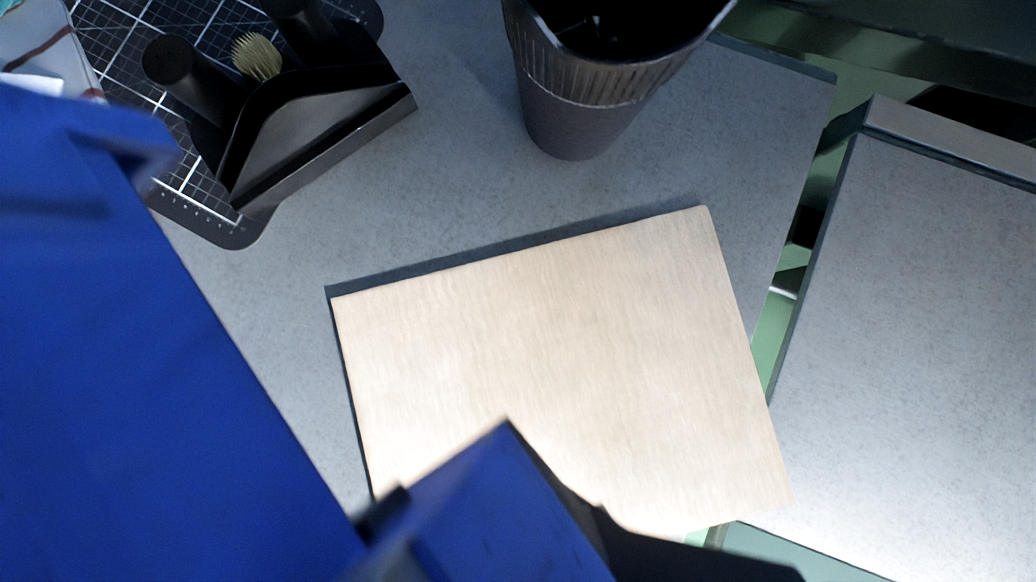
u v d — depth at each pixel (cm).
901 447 38.0
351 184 40.5
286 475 5.1
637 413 38.1
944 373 38.4
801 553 37.3
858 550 37.4
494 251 39.8
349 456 38.6
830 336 38.8
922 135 39.6
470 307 39.0
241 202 37.4
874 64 51.0
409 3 41.8
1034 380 38.2
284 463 5.2
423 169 40.5
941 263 39.1
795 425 38.3
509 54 41.3
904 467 37.8
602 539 8.4
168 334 5.0
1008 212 39.4
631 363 38.4
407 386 38.6
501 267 39.3
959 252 39.2
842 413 38.3
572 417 38.1
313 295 39.8
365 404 38.5
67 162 5.1
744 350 38.3
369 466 38.1
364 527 5.5
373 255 40.0
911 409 38.2
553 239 39.8
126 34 41.7
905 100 61.2
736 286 39.2
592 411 38.1
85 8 42.0
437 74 41.2
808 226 56.5
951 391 38.3
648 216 39.8
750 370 38.2
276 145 34.8
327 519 5.2
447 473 6.3
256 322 39.7
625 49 34.6
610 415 38.1
